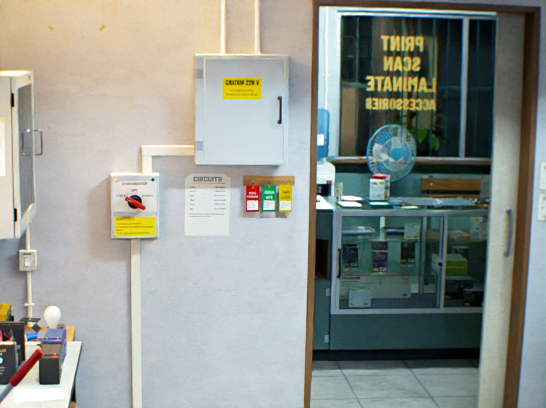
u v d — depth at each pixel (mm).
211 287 4776
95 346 4824
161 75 4558
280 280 4777
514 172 4826
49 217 4685
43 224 4692
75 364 3727
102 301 4778
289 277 4774
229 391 4889
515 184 4839
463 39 8060
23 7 4475
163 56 4539
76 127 4599
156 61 4543
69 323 4797
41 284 4753
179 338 4825
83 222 4694
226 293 4784
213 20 4509
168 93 4576
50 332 3774
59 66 4537
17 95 3911
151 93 4574
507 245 4904
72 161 4632
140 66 4546
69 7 4481
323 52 7999
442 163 8124
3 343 3463
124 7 4487
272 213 4707
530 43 4594
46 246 4714
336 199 6468
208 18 4507
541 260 4787
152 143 4624
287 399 4905
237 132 4513
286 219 4714
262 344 4842
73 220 4691
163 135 4617
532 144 4657
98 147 4621
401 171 8221
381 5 4504
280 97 4461
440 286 6306
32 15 4484
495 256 4914
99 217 4691
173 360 4848
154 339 4824
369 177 8226
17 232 3989
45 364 3494
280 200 4667
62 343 3711
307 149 4646
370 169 7787
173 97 4580
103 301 4778
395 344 6375
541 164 4677
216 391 4887
